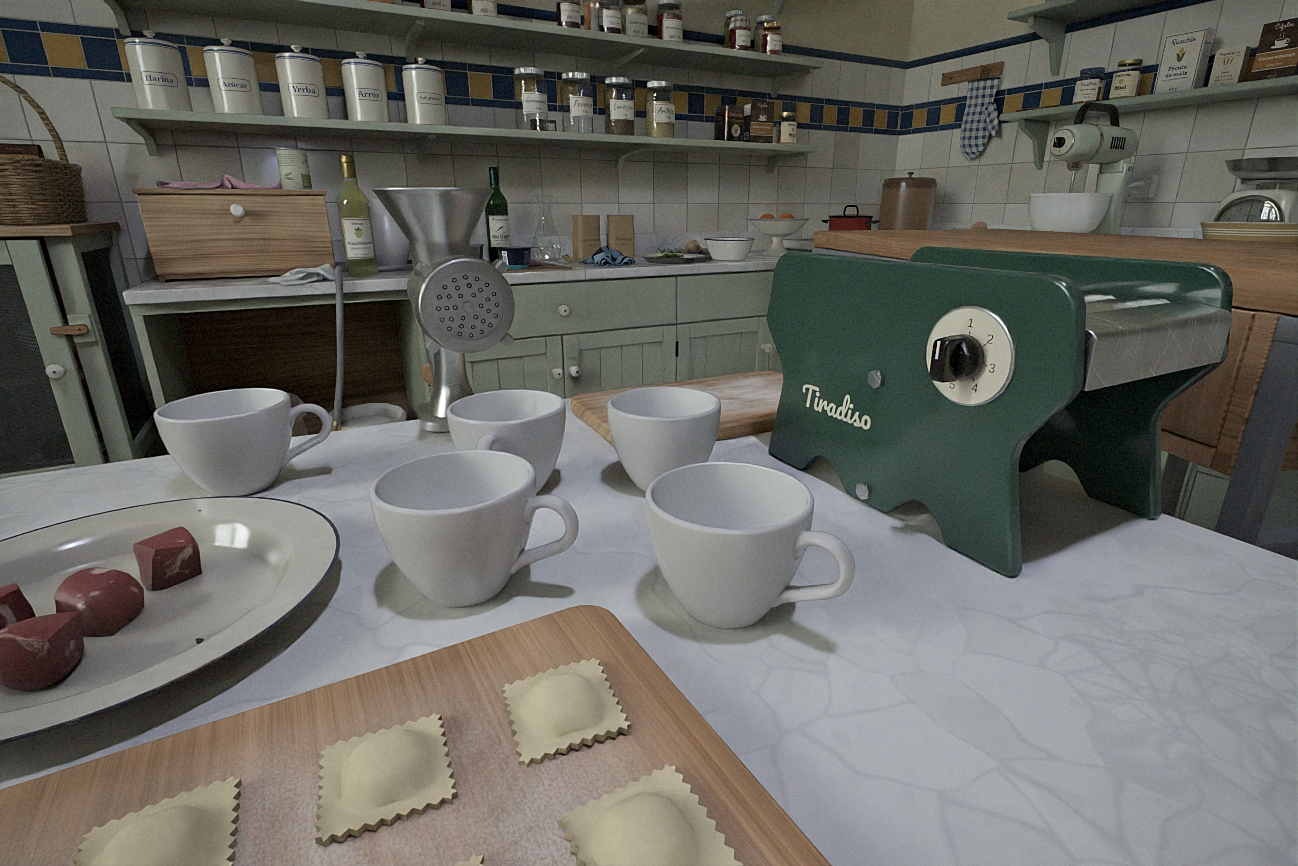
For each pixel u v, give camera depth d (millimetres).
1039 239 1082
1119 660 326
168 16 1712
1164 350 379
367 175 2031
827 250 1416
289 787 232
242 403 548
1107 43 2205
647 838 200
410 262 2069
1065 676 315
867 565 413
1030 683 311
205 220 1603
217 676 315
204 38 1758
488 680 284
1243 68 1840
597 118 2321
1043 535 450
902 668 321
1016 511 392
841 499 506
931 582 394
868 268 457
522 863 205
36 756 270
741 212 2715
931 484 437
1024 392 369
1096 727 284
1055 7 2127
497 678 285
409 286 646
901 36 2859
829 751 272
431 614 363
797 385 545
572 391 2028
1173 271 434
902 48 2880
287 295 1581
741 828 216
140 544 381
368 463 577
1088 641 341
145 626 351
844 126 2841
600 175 2384
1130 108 2091
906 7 2828
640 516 478
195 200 1582
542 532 455
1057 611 366
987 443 395
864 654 331
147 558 375
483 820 219
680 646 337
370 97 1797
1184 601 375
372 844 211
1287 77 1691
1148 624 354
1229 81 1857
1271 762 266
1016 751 272
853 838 234
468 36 1965
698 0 2382
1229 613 364
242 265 1665
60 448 1494
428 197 570
